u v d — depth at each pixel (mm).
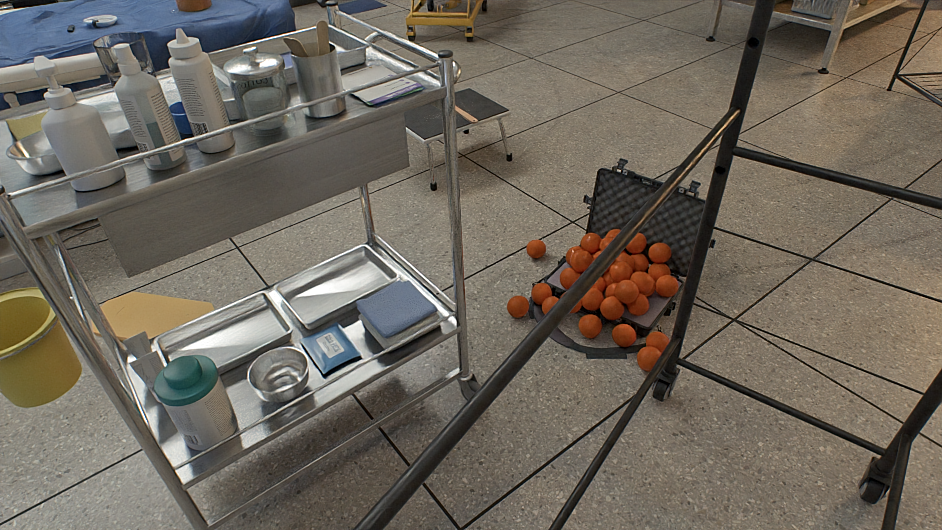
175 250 889
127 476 1429
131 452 1480
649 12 4069
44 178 850
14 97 1849
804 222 2132
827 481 1357
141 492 1394
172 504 1368
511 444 1461
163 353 1344
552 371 1637
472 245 2093
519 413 1532
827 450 1419
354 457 1448
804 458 1404
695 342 1702
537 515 1318
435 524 1310
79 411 1585
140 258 862
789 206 2213
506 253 2051
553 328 660
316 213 2285
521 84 3184
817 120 2743
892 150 2507
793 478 1366
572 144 2644
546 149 2617
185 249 898
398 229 2184
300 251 2100
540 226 2168
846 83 3051
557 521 1083
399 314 1355
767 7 954
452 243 1245
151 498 1382
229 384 1292
